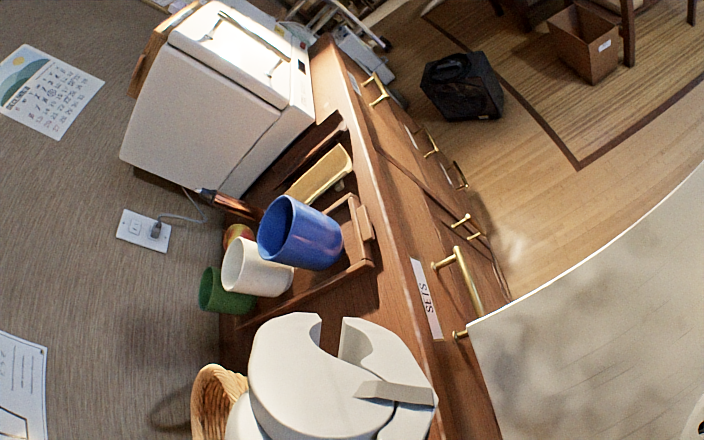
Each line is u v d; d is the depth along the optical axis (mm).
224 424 290
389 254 280
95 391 243
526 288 866
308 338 113
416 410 70
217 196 411
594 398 107
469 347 337
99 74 457
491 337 171
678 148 529
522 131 1043
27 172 253
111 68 496
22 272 208
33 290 218
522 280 885
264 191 524
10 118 212
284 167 467
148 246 453
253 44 410
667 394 70
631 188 669
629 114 702
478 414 264
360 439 58
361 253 284
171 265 486
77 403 204
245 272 299
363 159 355
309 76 542
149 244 457
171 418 325
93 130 418
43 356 190
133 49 584
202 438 256
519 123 1062
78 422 186
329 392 75
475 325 182
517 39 1166
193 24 293
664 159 576
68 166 345
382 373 91
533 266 872
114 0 537
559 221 848
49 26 290
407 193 442
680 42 468
